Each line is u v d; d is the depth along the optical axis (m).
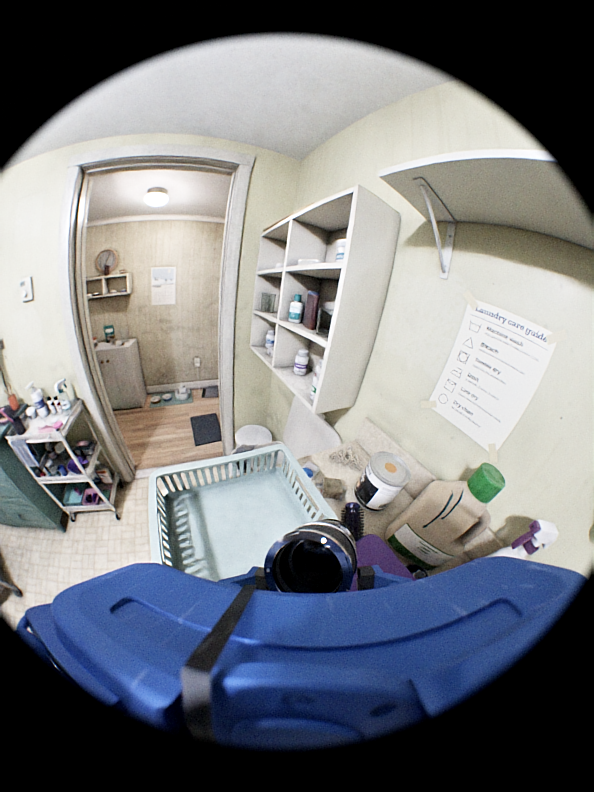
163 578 0.060
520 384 0.203
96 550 0.652
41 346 0.536
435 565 0.231
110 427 0.984
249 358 1.166
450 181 0.133
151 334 1.950
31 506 0.431
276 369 0.805
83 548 0.615
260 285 0.921
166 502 0.346
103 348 1.506
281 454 1.119
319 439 0.803
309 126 0.358
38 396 0.552
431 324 0.373
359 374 0.579
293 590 0.086
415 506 0.279
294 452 0.989
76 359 0.674
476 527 0.195
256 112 0.284
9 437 0.361
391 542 0.308
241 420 1.377
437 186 0.162
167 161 0.437
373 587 0.076
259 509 0.385
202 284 1.944
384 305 0.486
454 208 0.195
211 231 1.663
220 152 0.480
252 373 1.227
